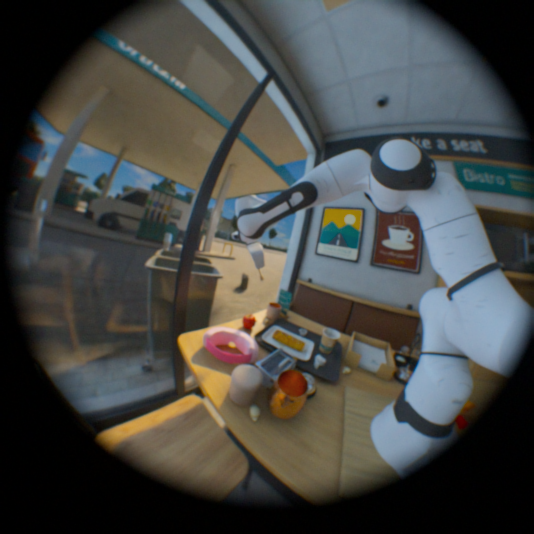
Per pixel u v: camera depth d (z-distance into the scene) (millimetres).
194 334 360
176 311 420
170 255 964
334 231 1182
